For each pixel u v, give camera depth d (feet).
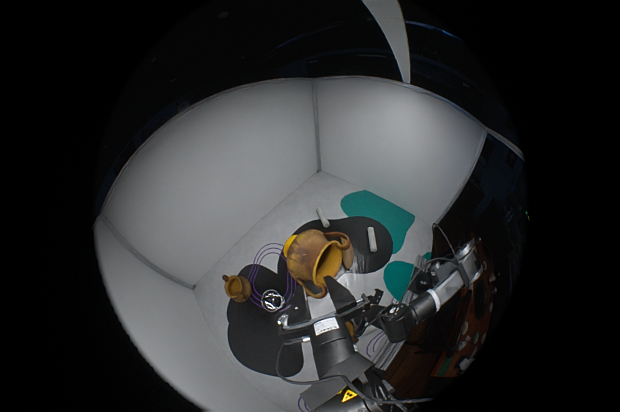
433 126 1.097
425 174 1.670
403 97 1.183
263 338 1.166
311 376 0.736
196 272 1.615
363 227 2.307
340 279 1.745
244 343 1.059
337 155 2.947
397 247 1.920
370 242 1.996
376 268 1.761
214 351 0.713
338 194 2.954
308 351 1.043
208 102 0.918
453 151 1.007
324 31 2.259
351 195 2.895
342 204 2.740
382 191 2.652
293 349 1.068
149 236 0.723
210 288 1.634
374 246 1.905
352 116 2.059
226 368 0.554
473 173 3.180
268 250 2.181
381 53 3.467
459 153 0.920
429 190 1.746
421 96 0.947
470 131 0.549
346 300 0.510
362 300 0.511
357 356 0.233
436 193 1.642
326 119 2.478
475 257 0.304
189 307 1.062
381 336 1.023
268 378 0.664
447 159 1.172
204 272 1.787
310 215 2.628
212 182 1.503
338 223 2.433
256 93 1.365
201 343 0.652
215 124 1.167
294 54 6.664
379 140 2.011
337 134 2.566
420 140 1.422
